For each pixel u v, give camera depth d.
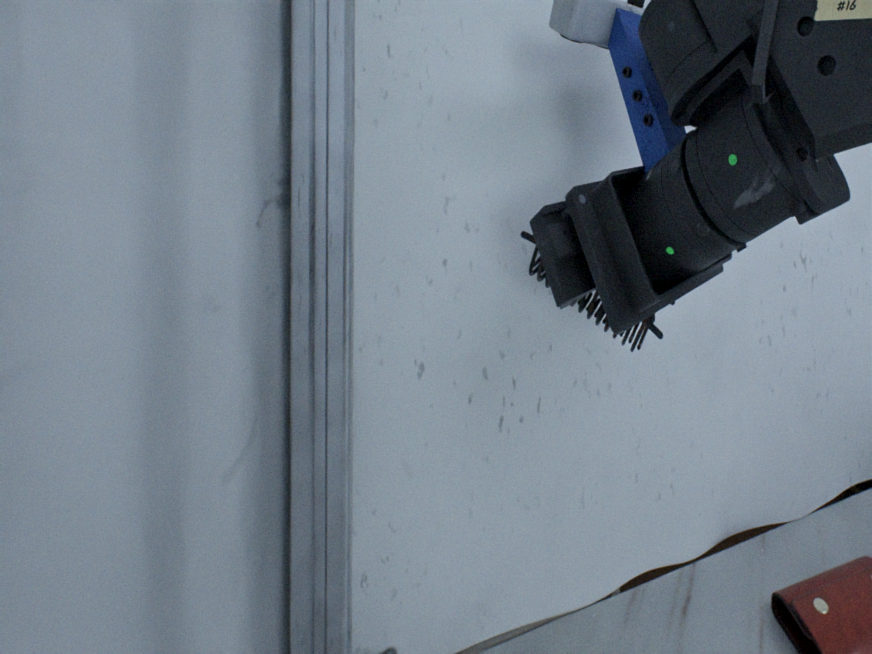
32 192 0.103
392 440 0.317
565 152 0.366
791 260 0.467
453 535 0.340
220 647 0.189
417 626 0.329
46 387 0.107
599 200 0.237
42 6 0.105
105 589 0.122
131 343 0.130
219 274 0.187
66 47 0.111
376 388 0.311
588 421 0.378
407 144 0.316
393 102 0.311
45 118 0.106
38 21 0.104
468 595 0.346
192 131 0.170
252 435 0.218
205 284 0.179
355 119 0.302
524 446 0.361
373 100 0.306
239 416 0.202
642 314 0.230
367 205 0.306
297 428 0.267
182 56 0.164
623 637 0.357
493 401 0.350
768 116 0.187
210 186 0.181
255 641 0.229
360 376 0.307
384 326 0.312
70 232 0.112
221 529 0.189
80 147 0.115
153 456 0.142
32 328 0.104
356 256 0.304
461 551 0.343
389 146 0.311
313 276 0.271
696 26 0.207
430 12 0.321
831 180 0.193
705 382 0.428
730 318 0.444
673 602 0.386
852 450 0.525
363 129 0.304
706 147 0.206
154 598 0.143
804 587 0.376
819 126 0.157
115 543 0.125
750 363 0.456
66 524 0.112
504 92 0.346
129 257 0.129
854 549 0.443
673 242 0.224
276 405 0.263
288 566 0.280
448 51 0.328
